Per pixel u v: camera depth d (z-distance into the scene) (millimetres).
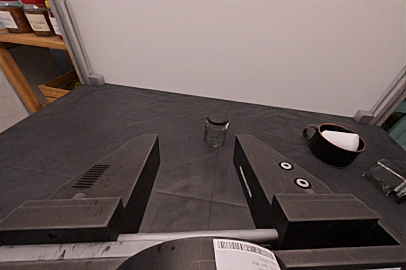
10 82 867
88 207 62
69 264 51
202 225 324
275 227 70
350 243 68
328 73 587
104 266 51
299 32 526
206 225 324
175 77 668
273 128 575
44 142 448
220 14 524
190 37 574
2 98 876
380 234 67
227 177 411
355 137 432
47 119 517
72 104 587
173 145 477
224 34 556
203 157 453
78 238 57
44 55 1042
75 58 637
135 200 83
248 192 105
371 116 621
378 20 484
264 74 617
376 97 615
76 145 449
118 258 53
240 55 588
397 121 720
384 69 557
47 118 521
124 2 538
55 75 1127
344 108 655
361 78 583
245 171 112
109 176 88
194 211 342
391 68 553
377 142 563
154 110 599
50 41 715
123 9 550
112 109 583
